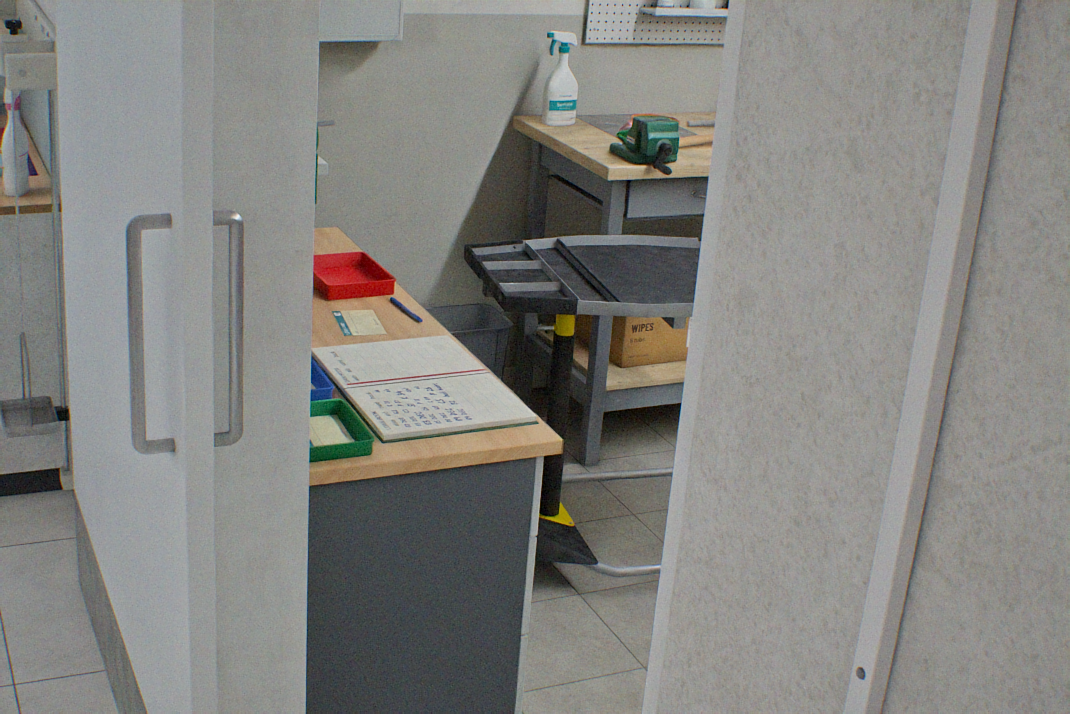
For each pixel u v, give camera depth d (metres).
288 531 2.123
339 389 2.514
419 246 4.280
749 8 0.701
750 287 0.723
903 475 0.606
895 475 0.611
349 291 2.963
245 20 1.826
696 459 0.786
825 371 0.670
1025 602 0.558
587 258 3.540
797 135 0.674
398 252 4.259
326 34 3.806
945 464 0.596
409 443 2.333
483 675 2.517
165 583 2.122
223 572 2.103
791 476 0.703
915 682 0.625
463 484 2.353
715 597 0.779
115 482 2.536
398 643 2.415
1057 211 0.525
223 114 1.858
